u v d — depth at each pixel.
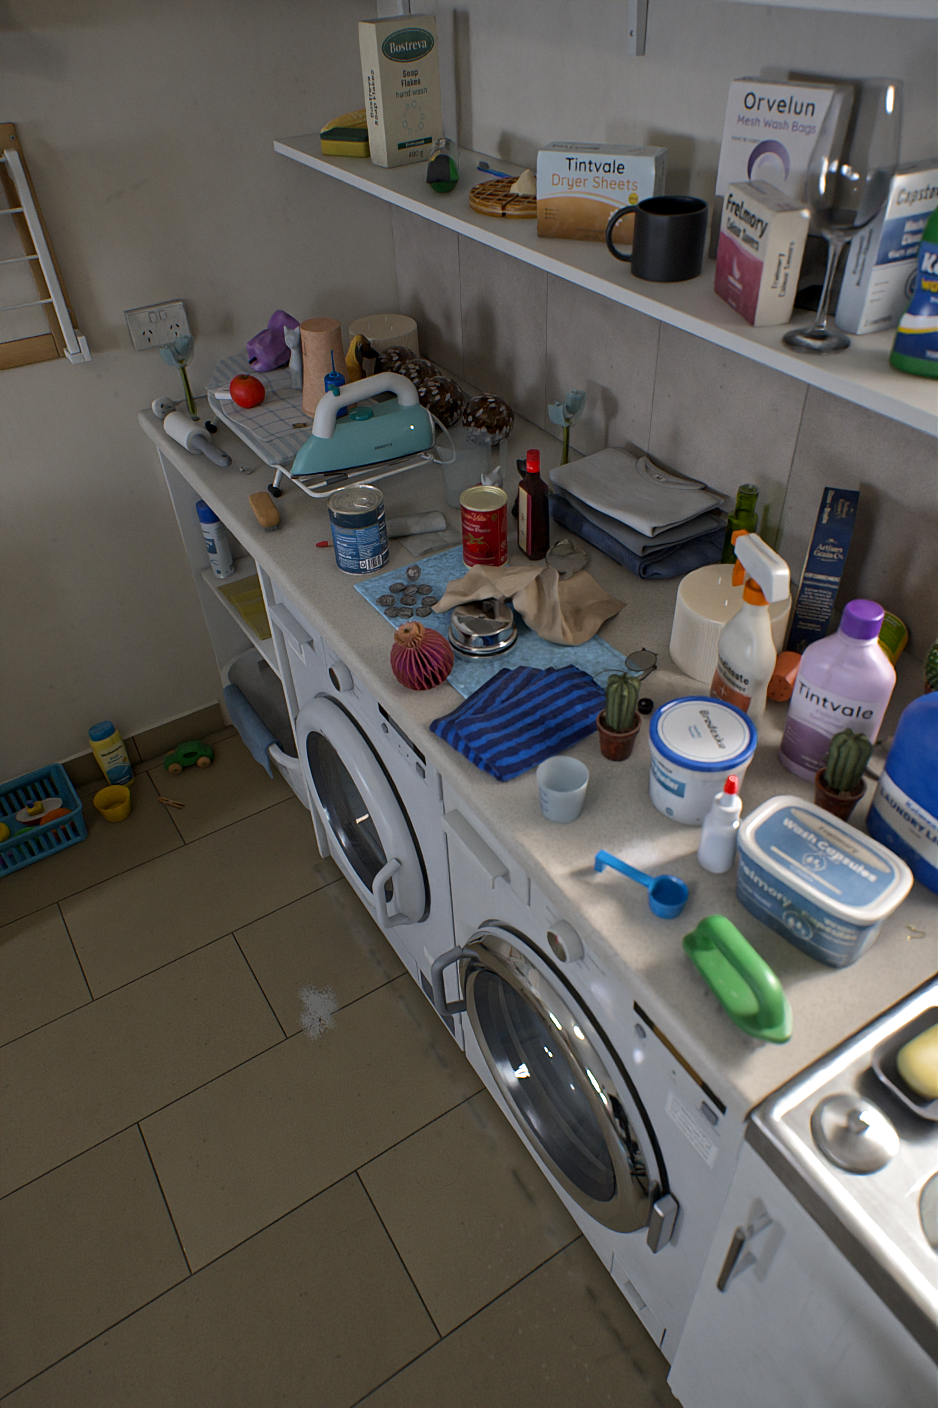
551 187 1.290
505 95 1.614
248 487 1.743
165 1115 1.793
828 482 1.321
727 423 1.442
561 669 1.257
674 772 1.051
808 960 0.959
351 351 1.958
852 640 1.012
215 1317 1.544
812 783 1.141
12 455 1.927
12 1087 1.847
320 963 2.027
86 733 2.379
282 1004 1.957
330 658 1.570
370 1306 1.546
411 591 1.457
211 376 2.053
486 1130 1.749
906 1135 0.830
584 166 1.258
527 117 1.587
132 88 1.703
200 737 2.566
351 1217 1.647
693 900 1.018
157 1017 1.946
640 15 1.298
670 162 1.363
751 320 1.059
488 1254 1.596
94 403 1.956
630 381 1.596
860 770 1.043
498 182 1.519
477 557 1.482
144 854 2.272
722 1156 1.016
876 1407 0.862
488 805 1.133
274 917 2.121
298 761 2.133
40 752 2.339
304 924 2.104
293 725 1.963
